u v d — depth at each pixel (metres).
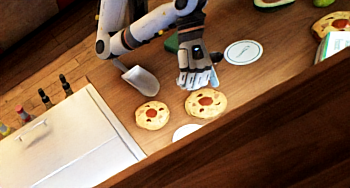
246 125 0.559
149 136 0.922
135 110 0.981
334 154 0.490
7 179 1.066
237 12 0.982
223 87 0.895
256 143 0.540
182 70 0.767
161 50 1.040
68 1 2.379
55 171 0.996
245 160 0.535
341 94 0.521
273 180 0.506
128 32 0.901
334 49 0.755
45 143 1.064
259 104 0.566
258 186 0.511
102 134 0.982
